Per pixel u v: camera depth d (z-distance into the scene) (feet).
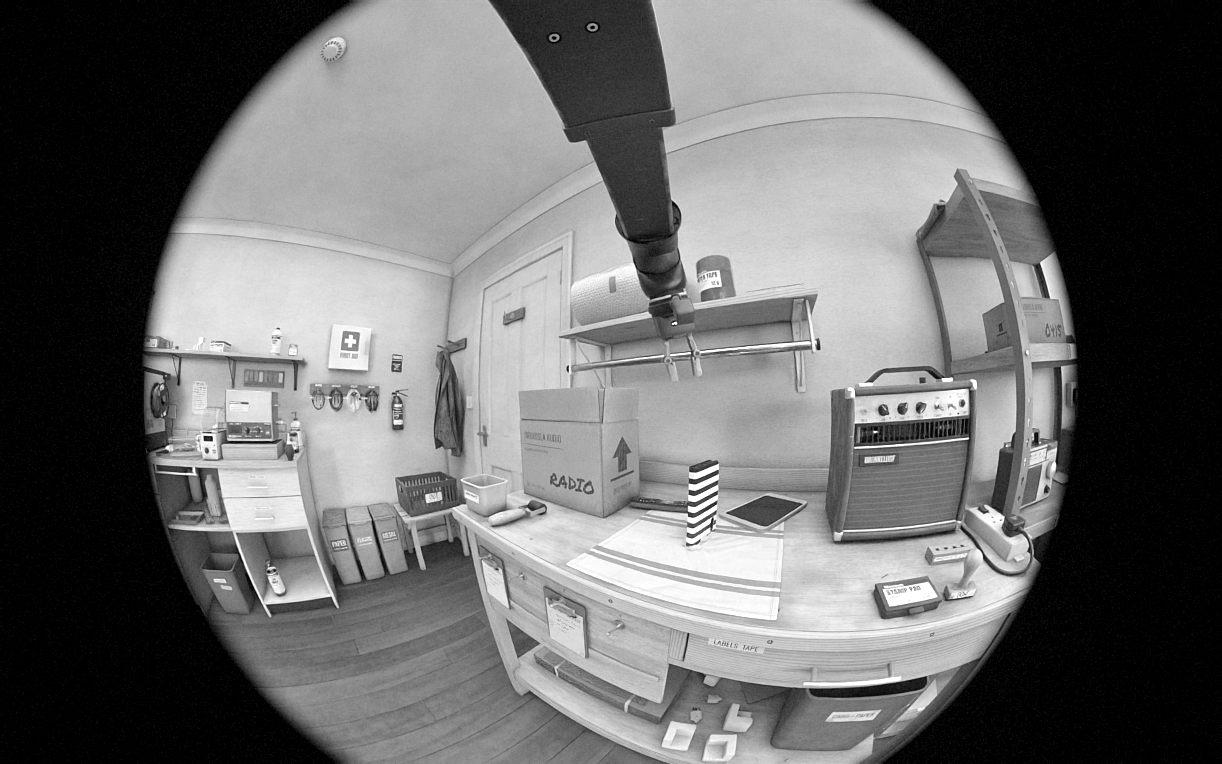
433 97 1.720
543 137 2.959
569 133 0.455
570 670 1.948
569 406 2.289
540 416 2.513
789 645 0.608
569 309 4.002
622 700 1.516
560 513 2.171
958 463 0.695
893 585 0.563
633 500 2.284
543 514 2.135
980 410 1.009
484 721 1.332
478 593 4.131
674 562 1.355
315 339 3.803
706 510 1.601
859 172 1.668
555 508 2.284
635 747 0.993
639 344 3.380
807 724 0.548
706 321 2.529
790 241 2.316
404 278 5.663
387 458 5.231
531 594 1.629
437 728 0.973
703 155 2.826
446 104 1.919
